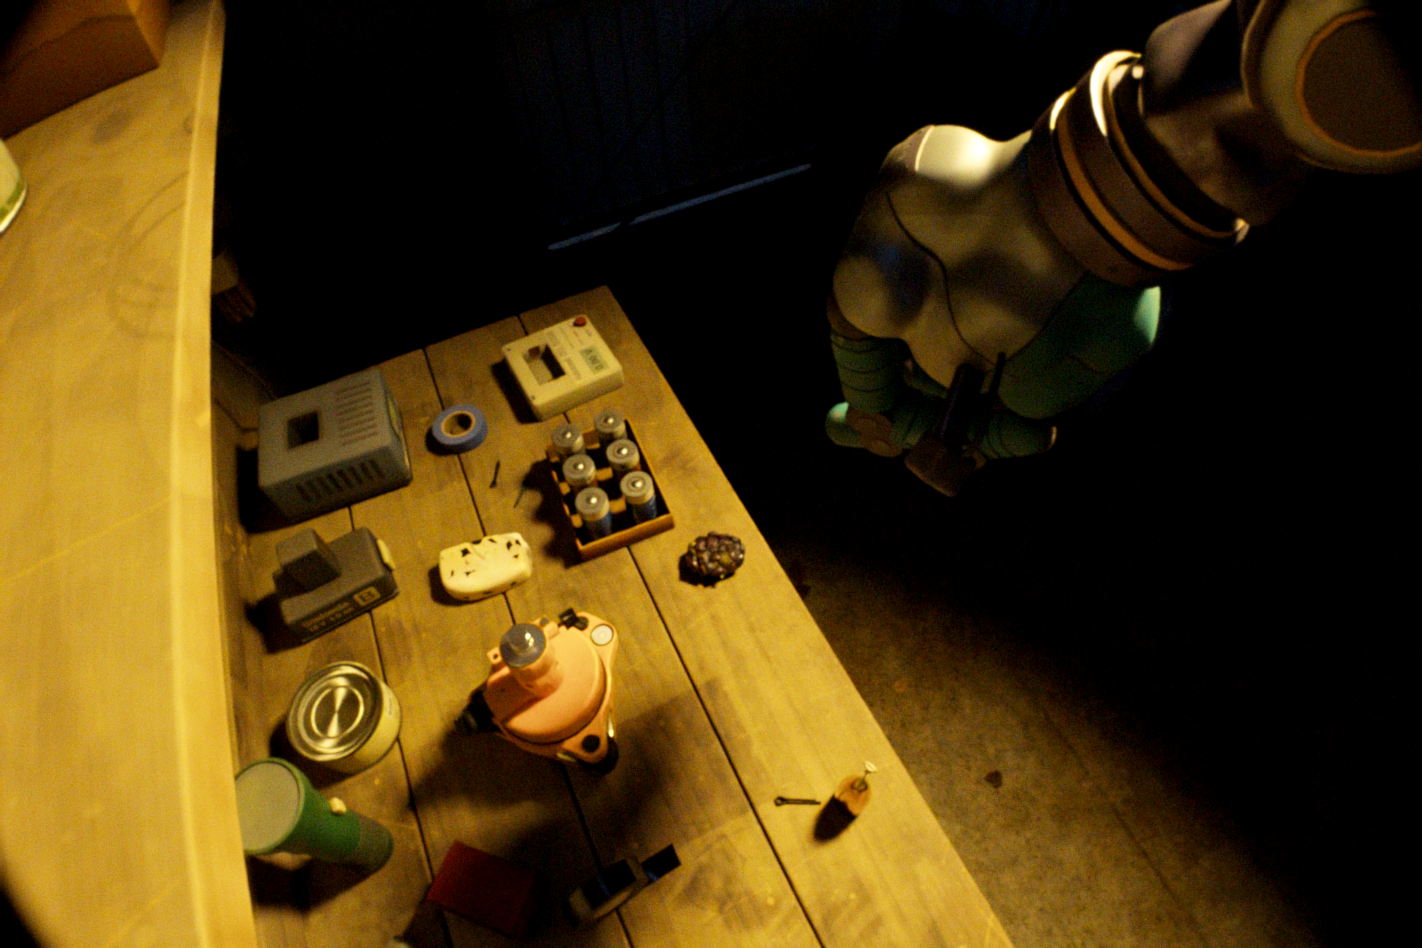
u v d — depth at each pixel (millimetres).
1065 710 1398
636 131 2177
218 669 181
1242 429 1797
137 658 164
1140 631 1487
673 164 2411
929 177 282
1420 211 1833
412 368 933
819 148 2129
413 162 1952
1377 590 1494
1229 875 1184
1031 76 1796
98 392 222
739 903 552
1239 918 1136
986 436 370
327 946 538
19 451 208
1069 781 1316
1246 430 1794
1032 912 1185
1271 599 1506
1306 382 1886
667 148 2331
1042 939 1157
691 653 681
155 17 411
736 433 1870
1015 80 1788
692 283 2242
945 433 287
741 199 2504
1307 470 1707
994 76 1752
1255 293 1760
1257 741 1325
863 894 551
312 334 1586
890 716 1415
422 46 1739
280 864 557
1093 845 1243
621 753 628
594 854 582
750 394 1950
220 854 146
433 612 720
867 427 401
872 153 1653
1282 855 1190
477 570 719
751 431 1871
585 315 978
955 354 300
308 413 790
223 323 1013
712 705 650
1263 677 1402
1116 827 1258
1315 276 2162
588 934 542
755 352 2045
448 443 828
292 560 647
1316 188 2121
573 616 548
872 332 316
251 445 868
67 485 198
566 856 579
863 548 1647
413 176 1982
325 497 777
